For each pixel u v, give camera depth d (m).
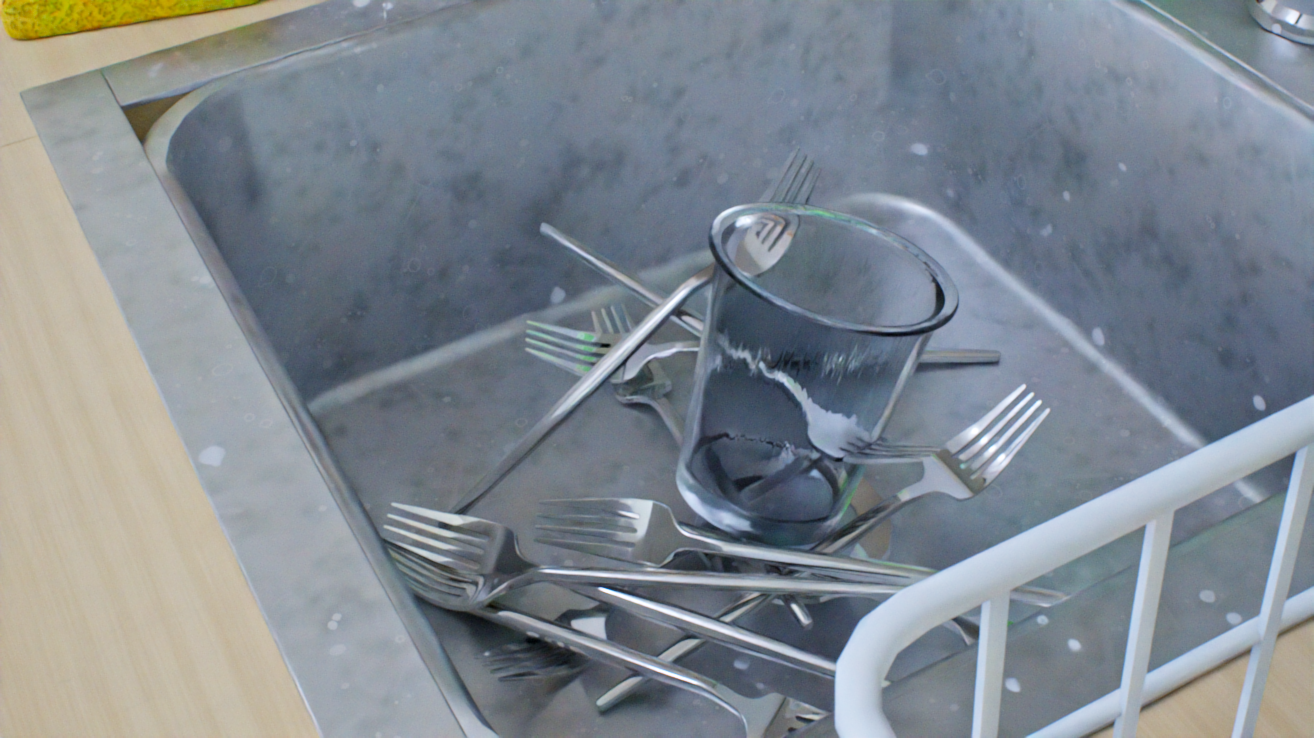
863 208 0.728
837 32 0.675
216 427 0.432
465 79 0.602
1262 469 0.587
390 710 0.362
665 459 0.620
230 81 0.559
